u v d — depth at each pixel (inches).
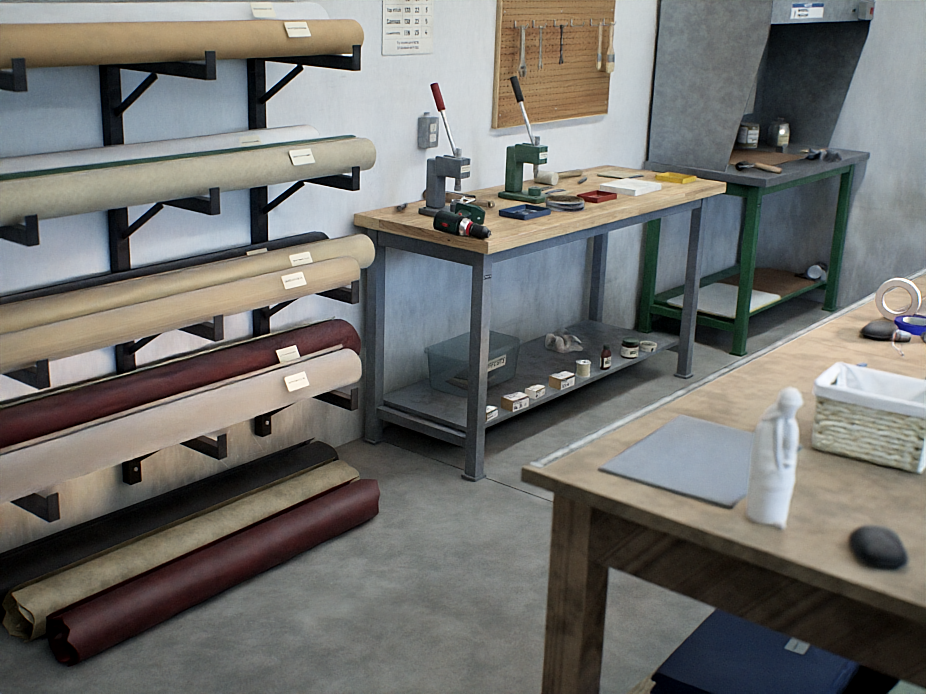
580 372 193.47
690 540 82.19
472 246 157.83
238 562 137.11
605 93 214.64
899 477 90.98
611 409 198.89
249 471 157.63
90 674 121.31
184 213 147.85
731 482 88.47
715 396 106.82
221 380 146.15
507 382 189.88
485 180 194.13
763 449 80.91
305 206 163.75
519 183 185.48
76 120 133.36
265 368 147.74
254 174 133.21
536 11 193.40
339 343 161.04
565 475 89.11
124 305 126.35
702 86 220.65
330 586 139.74
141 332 125.77
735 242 272.18
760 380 111.45
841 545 79.79
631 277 238.43
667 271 249.72
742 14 212.83
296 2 147.29
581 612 92.17
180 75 125.89
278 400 145.33
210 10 134.24
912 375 114.40
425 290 188.18
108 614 124.23
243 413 141.23
